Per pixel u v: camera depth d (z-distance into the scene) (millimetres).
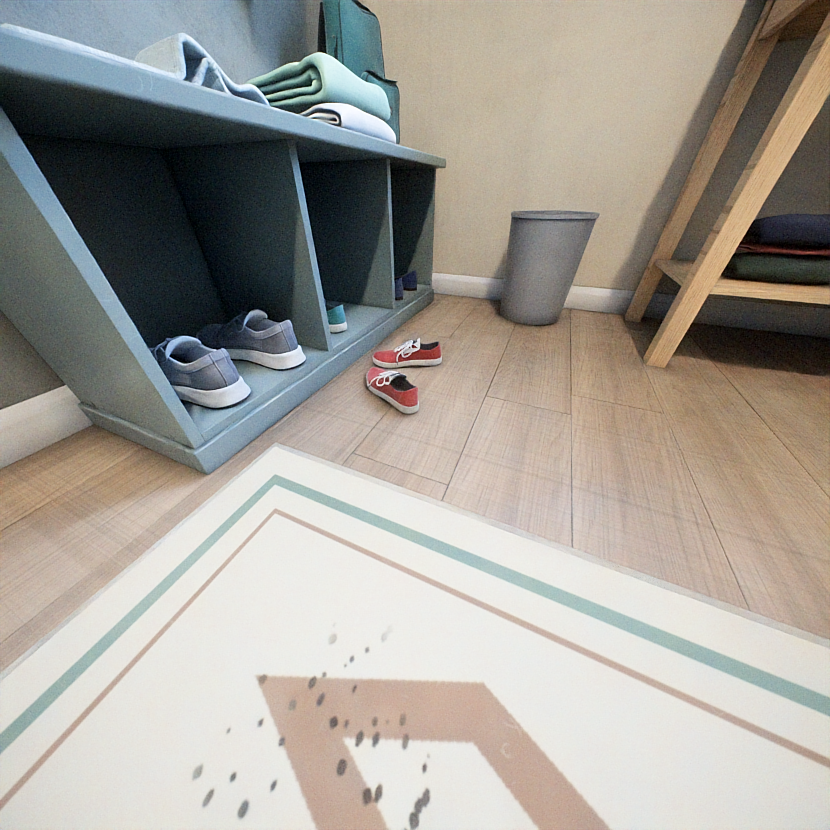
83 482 458
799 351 841
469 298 1273
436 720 246
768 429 560
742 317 972
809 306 905
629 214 949
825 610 316
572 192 974
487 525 392
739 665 275
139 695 259
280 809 211
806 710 251
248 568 347
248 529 387
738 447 520
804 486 450
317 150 583
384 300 929
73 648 285
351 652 283
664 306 1037
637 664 276
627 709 251
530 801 213
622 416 593
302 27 777
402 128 1059
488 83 910
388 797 215
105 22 475
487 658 279
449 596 322
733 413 601
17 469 479
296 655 281
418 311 1115
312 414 599
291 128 427
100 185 499
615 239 997
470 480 460
